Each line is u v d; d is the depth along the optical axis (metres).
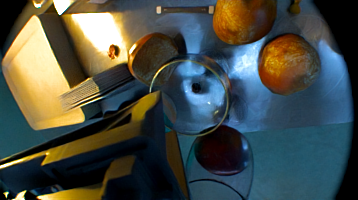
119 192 0.051
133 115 0.108
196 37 0.305
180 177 0.119
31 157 0.066
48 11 0.415
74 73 0.450
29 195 0.061
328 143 1.042
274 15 0.212
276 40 0.232
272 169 1.333
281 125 0.323
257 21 0.211
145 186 0.055
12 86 0.605
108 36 0.373
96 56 0.414
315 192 1.270
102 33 0.375
